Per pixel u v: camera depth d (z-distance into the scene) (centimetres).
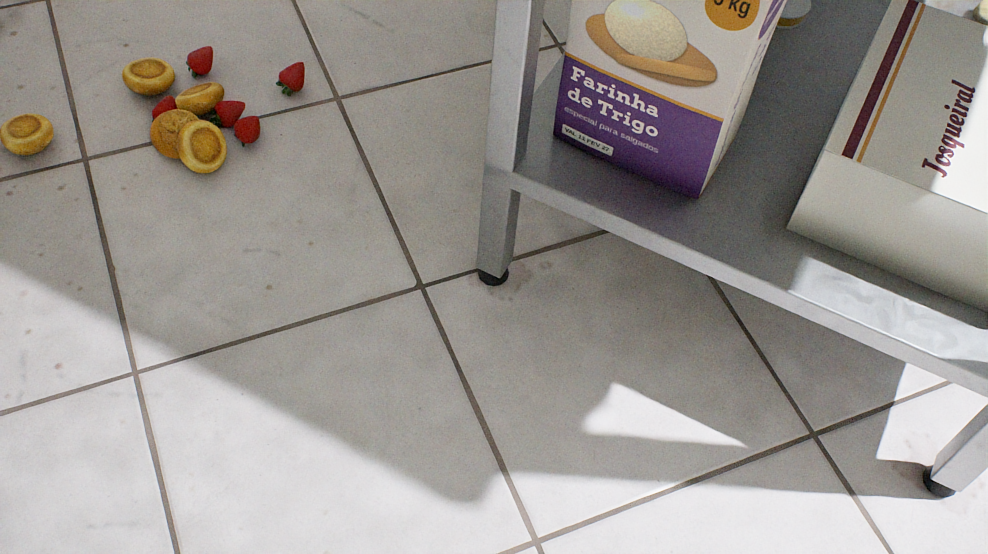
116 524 110.3
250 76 153.4
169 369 122.3
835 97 122.7
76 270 130.2
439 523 112.4
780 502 116.2
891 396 125.5
